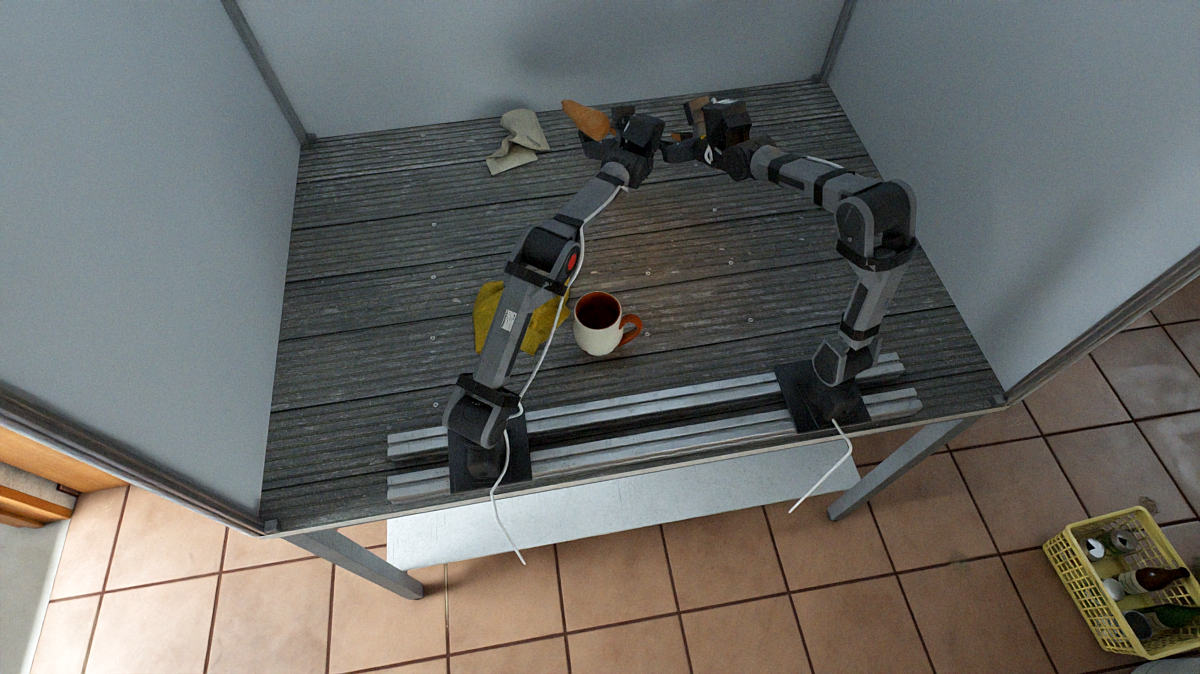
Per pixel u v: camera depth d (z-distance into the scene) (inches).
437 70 55.58
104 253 29.93
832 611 70.15
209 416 36.68
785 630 69.14
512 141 55.38
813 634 68.92
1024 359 42.91
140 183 33.55
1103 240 35.61
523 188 55.97
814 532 74.75
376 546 74.01
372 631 69.11
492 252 52.10
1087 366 86.66
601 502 67.52
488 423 35.47
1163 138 31.47
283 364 46.49
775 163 36.38
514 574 72.25
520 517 66.67
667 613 70.13
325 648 68.24
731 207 54.75
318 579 71.98
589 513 66.89
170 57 38.50
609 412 42.69
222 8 46.79
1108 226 35.17
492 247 52.38
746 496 67.86
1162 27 30.73
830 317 48.66
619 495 67.92
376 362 46.57
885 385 45.53
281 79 53.70
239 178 45.23
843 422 42.04
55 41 28.88
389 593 71.18
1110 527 75.08
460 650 68.13
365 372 46.12
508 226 53.61
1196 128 29.89
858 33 56.87
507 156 57.30
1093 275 36.59
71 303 27.36
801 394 42.93
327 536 46.26
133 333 31.12
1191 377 85.74
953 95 45.87
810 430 41.74
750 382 43.90
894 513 75.94
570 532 65.84
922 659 67.64
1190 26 29.48
